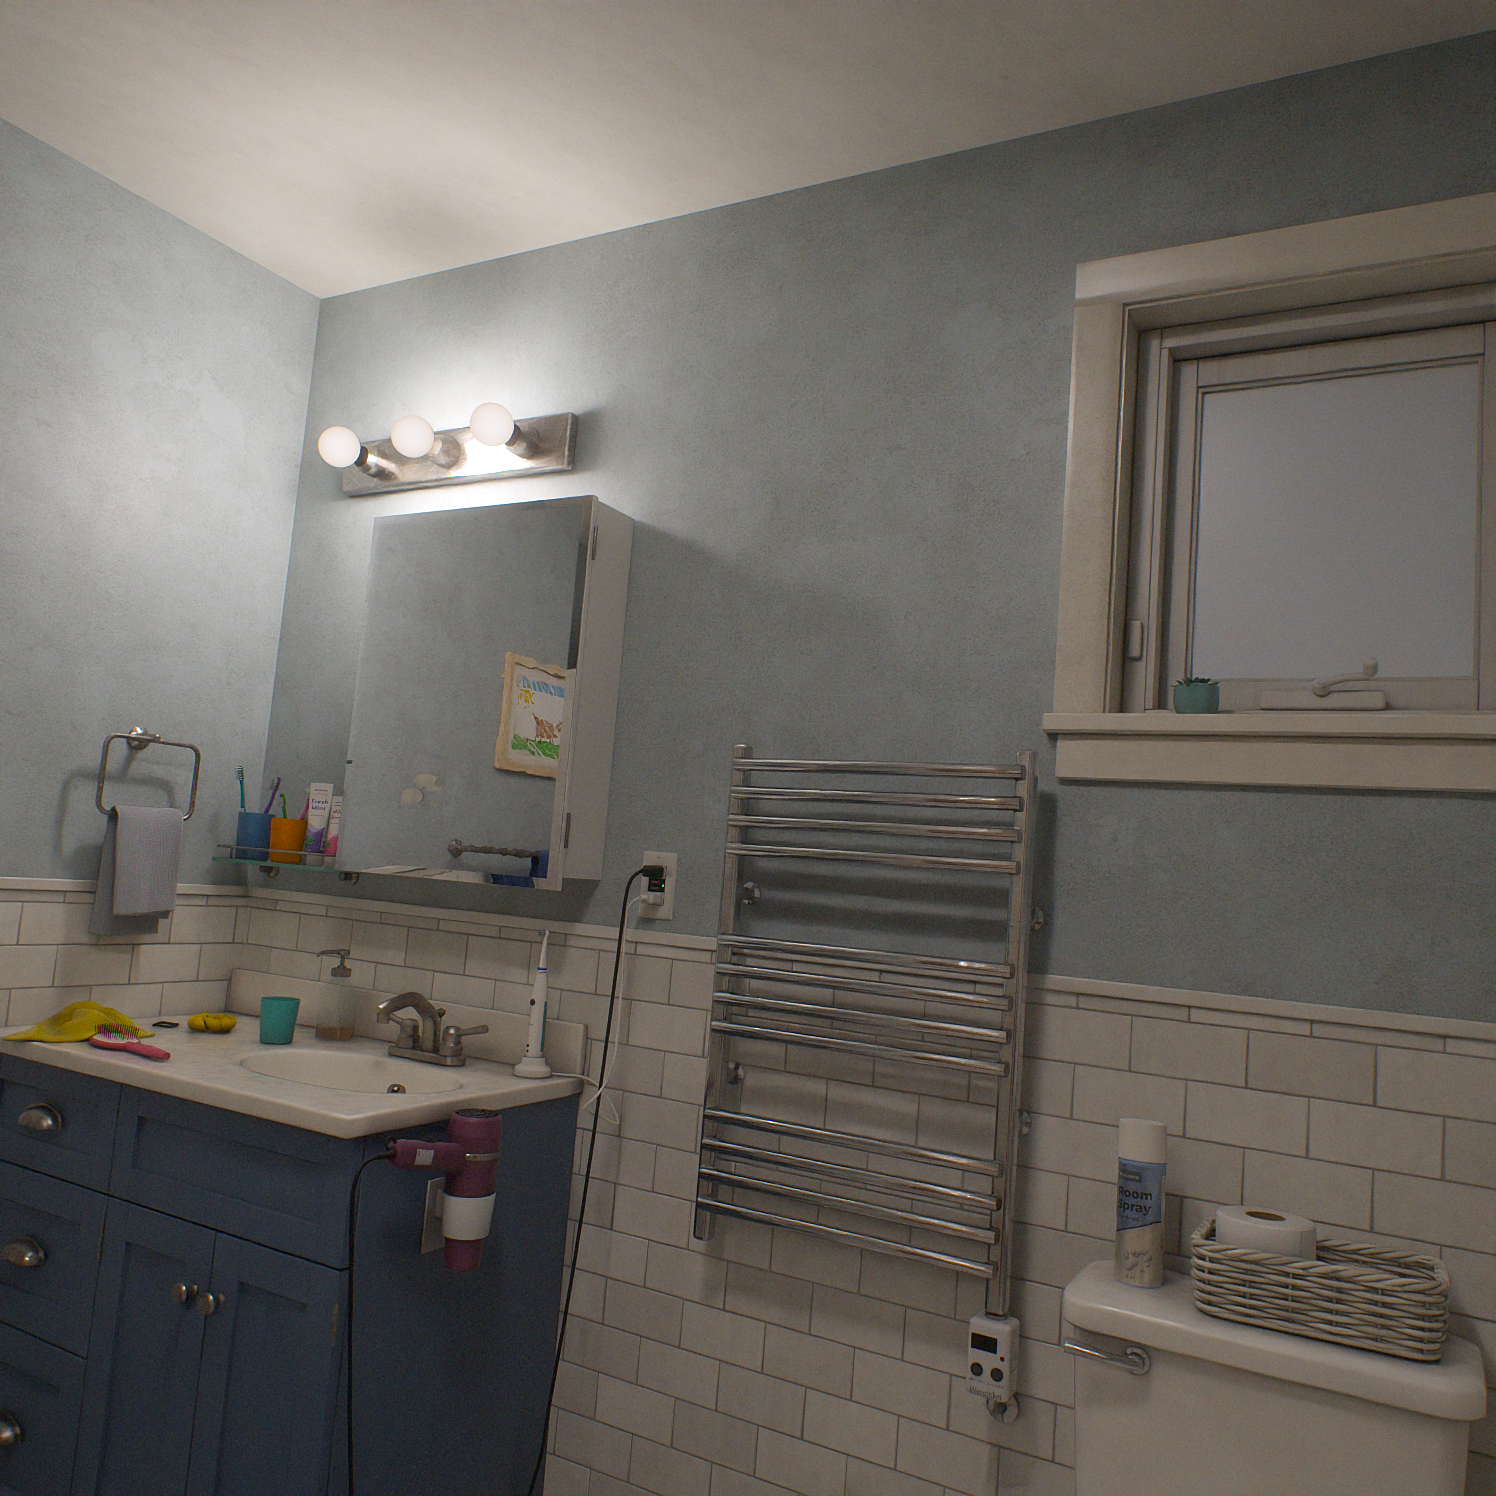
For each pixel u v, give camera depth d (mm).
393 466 2512
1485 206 1593
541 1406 2037
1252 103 1777
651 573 2193
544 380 2378
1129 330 1840
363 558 2560
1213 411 1883
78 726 2263
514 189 2222
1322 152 1720
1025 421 1884
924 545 1940
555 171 2153
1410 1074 1519
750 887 1995
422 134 2072
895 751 1918
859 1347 1816
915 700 1913
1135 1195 1531
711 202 2213
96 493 2285
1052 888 1771
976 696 1865
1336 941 1583
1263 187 1753
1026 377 1893
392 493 2543
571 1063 2105
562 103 1957
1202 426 1888
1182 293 1781
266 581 2623
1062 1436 1662
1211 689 1714
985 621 1874
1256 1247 1426
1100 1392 1456
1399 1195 1508
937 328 1978
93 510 2280
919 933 1861
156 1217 1845
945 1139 1794
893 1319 1797
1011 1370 1630
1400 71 1683
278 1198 1737
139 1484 1800
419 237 2424
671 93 1910
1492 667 1643
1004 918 1800
